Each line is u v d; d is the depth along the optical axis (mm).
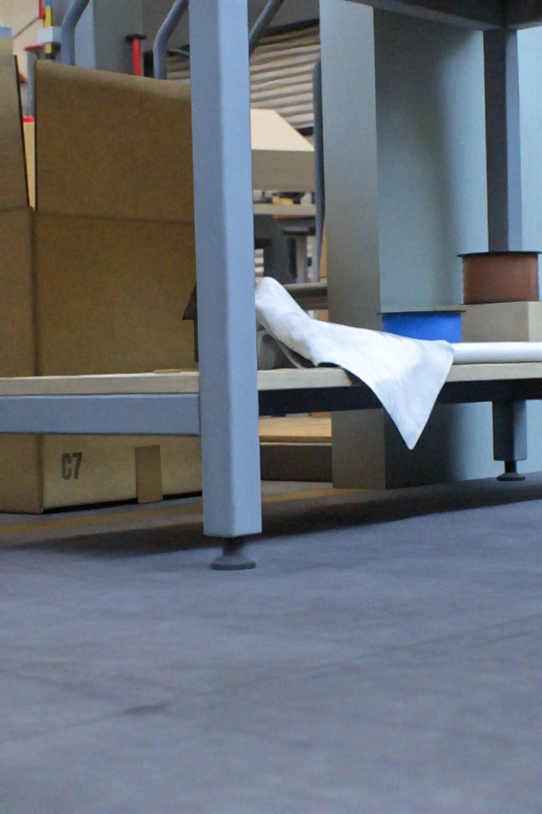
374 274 2459
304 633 1173
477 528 1862
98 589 1437
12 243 2194
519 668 1019
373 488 2475
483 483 2526
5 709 938
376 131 2448
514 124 2552
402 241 2493
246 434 1550
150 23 15120
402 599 1327
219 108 1528
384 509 2132
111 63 4417
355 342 1769
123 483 2291
